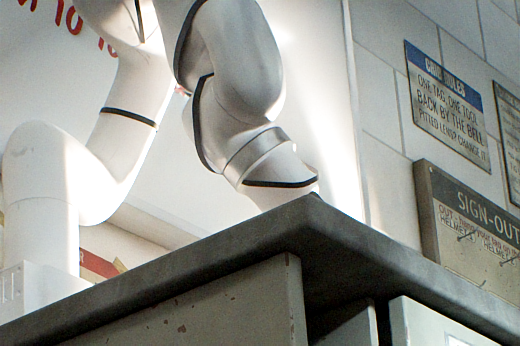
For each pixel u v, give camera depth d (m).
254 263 1.320
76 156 1.697
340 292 1.386
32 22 2.199
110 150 1.780
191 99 1.585
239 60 1.537
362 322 1.390
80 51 2.268
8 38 2.147
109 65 2.315
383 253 1.337
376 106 2.977
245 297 1.310
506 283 3.131
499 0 3.630
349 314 1.402
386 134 2.976
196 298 1.347
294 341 1.265
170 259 1.355
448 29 3.349
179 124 2.414
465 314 1.449
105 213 1.770
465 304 1.434
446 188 3.040
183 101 2.442
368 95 2.964
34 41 2.190
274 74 1.545
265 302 1.294
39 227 1.629
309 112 2.743
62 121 2.188
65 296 1.575
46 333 1.438
